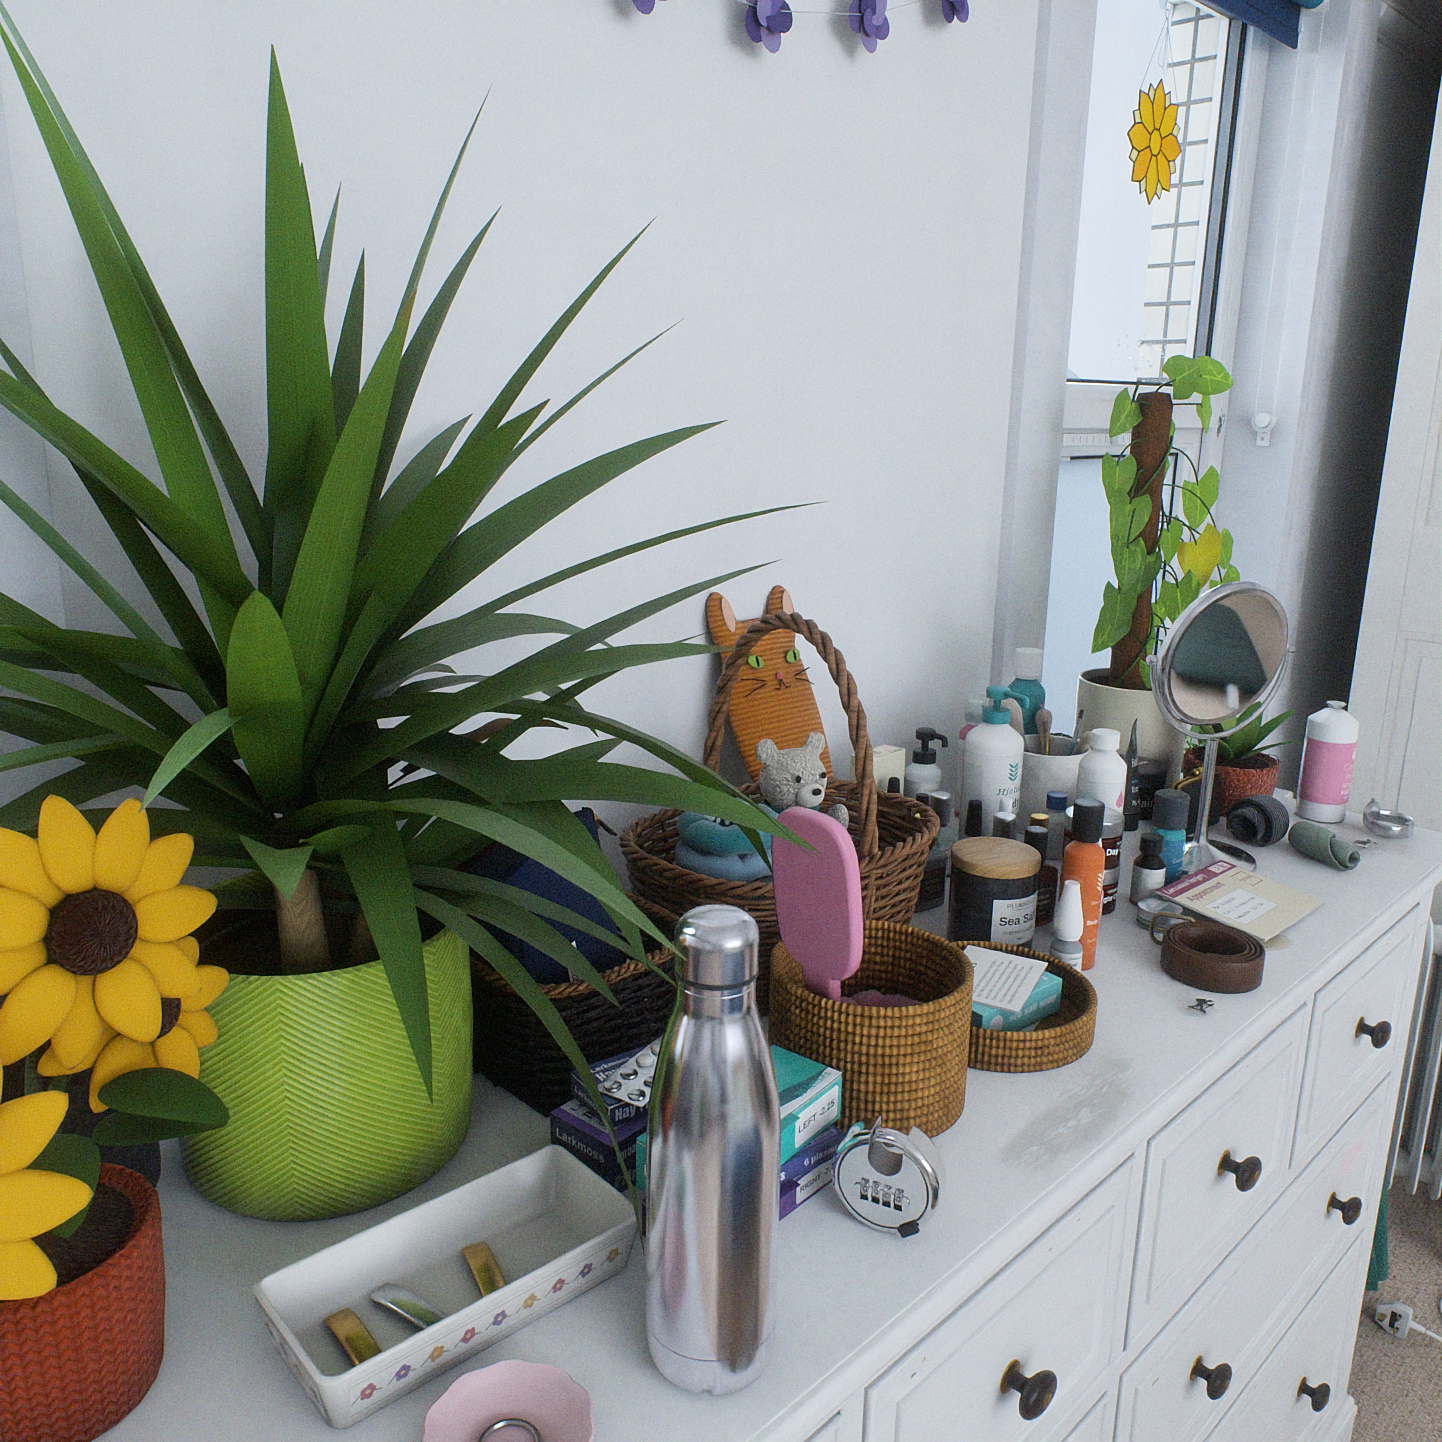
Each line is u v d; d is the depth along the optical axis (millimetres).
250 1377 637
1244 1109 1128
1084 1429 989
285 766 690
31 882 564
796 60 1242
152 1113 586
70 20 785
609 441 1162
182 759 535
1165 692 1308
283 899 750
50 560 817
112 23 802
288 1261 723
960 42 1421
